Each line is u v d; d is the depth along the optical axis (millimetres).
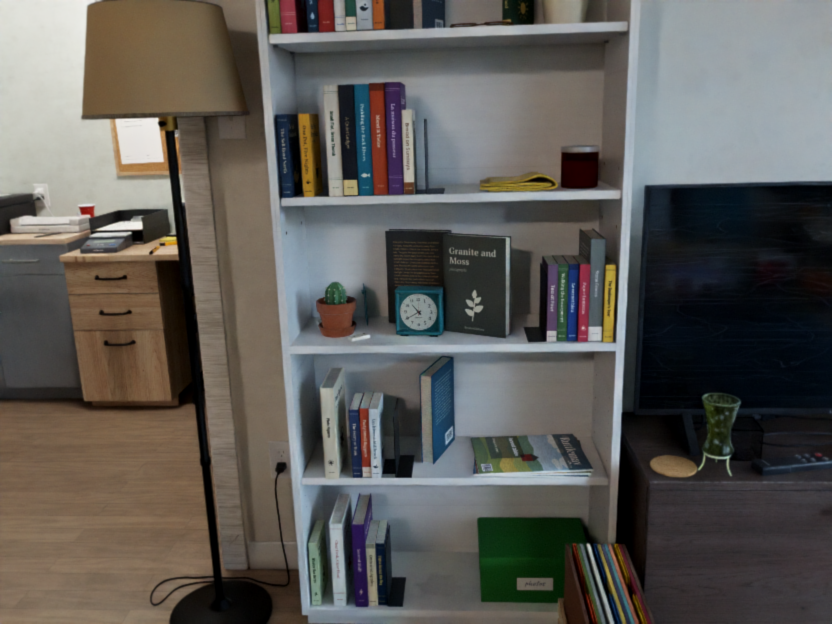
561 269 1653
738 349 1763
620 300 1650
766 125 1823
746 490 1622
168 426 3282
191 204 1941
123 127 3737
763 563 1663
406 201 1635
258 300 2012
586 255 1692
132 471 2865
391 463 1881
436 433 1873
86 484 2771
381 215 1897
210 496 1915
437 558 2103
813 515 1627
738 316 1743
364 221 1903
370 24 1539
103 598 2098
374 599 1898
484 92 1806
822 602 1679
